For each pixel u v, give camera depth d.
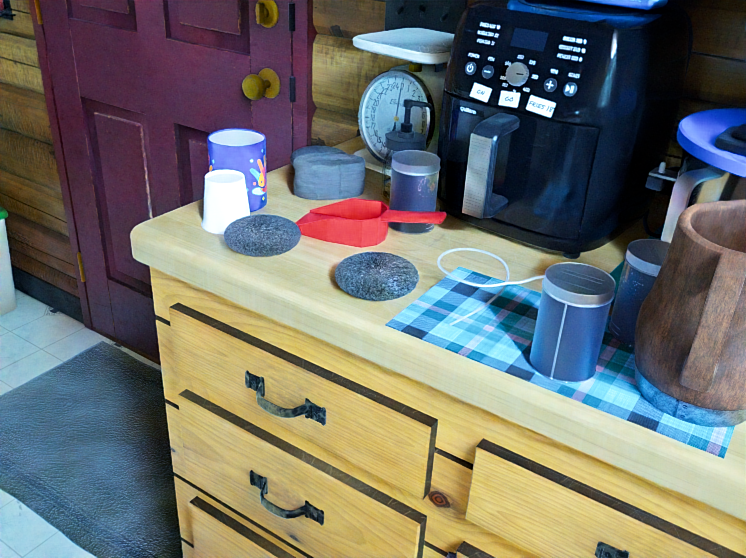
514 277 0.893
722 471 0.609
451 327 0.779
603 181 0.884
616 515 0.689
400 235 0.986
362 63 1.406
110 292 2.214
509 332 0.776
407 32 1.201
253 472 1.014
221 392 0.986
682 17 0.929
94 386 2.102
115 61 1.794
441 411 0.794
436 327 0.778
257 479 1.011
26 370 2.161
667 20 0.891
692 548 0.656
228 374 0.960
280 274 0.872
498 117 0.888
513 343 0.757
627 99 0.845
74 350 2.263
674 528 0.674
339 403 0.855
